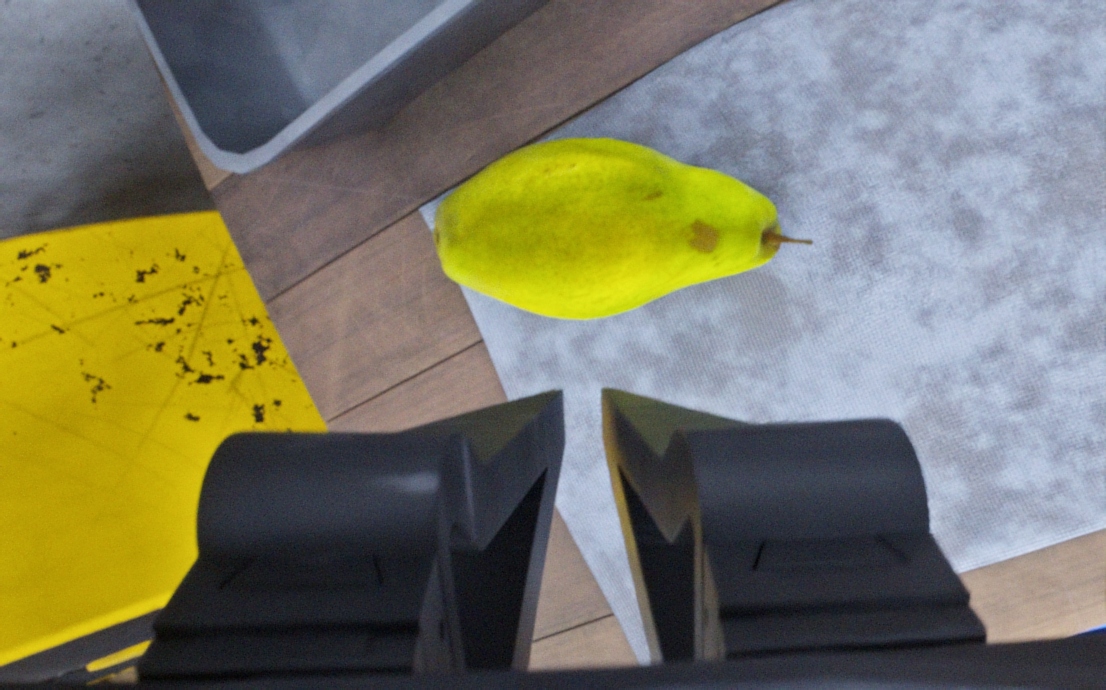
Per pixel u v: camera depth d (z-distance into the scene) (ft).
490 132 1.213
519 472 0.424
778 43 1.089
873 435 0.340
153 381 2.256
